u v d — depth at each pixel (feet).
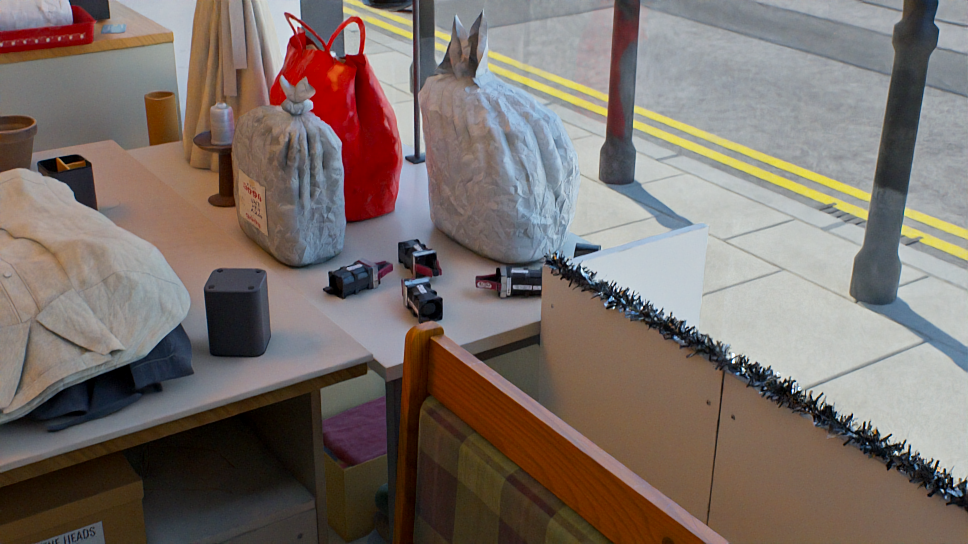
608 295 5.633
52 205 5.964
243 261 6.596
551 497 4.948
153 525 6.068
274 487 6.385
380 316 6.223
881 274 12.365
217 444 6.757
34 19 8.677
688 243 6.551
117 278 5.188
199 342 5.727
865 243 12.444
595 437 6.013
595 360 5.860
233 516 6.146
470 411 5.390
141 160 8.383
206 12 7.866
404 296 6.303
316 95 7.205
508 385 5.186
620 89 15.227
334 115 7.114
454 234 7.032
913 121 11.762
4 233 5.593
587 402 6.002
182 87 12.186
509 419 5.130
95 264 5.186
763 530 5.114
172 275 5.432
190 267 6.513
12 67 8.560
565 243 6.988
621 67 15.110
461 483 5.414
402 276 6.678
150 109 8.778
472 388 5.342
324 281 6.604
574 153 6.807
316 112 7.187
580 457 4.743
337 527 7.590
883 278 12.379
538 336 6.403
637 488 4.496
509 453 5.175
